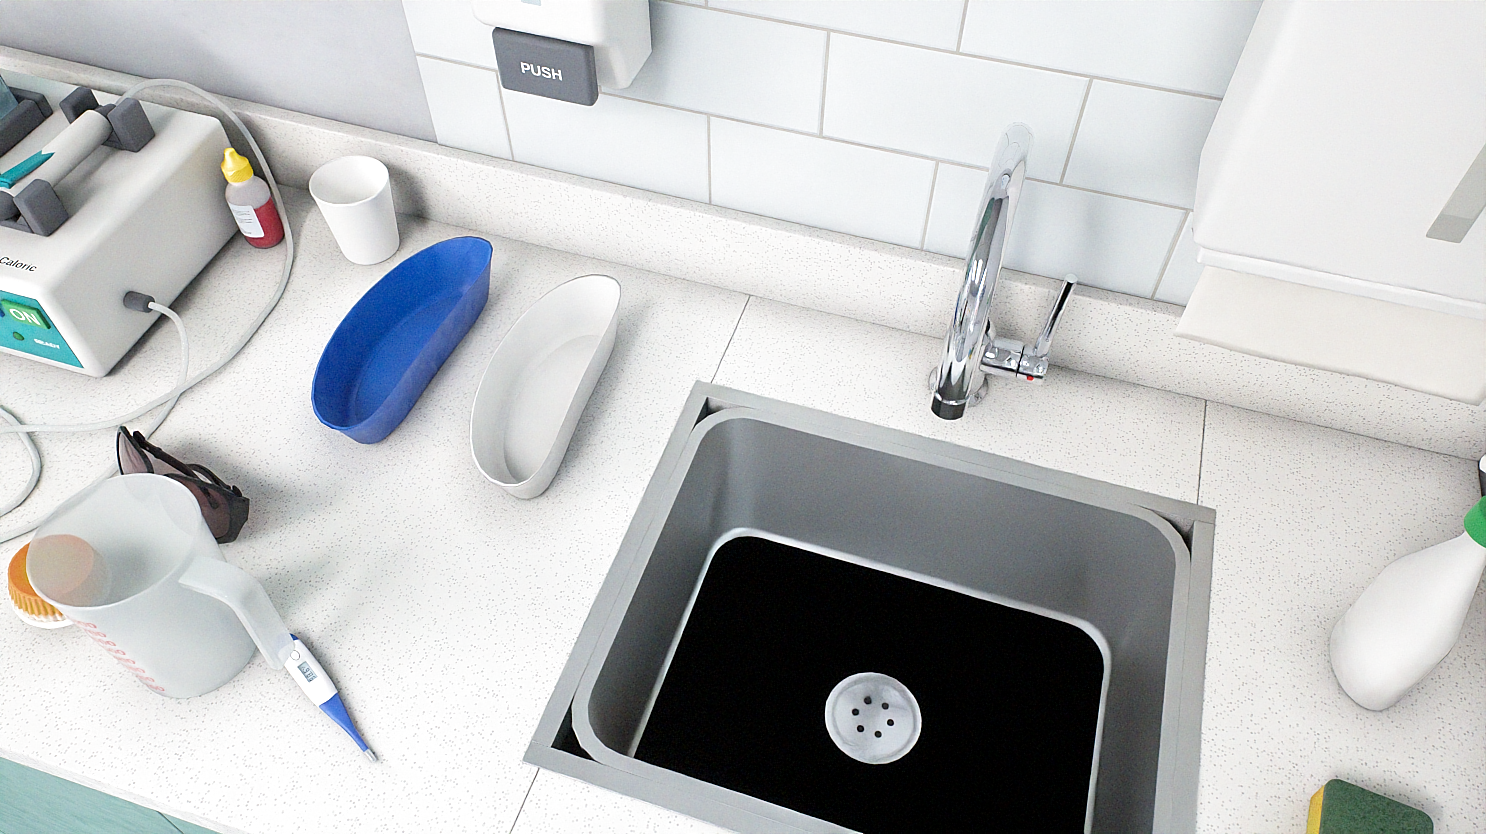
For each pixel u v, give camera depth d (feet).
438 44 3.291
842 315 3.534
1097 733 3.263
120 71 3.855
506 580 2.939
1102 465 3.175
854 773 3.188
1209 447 3.216
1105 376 3.379
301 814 2.560
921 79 2.872
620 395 3.335
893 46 2.827
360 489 3.121
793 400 3.324
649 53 3.029
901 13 2.754
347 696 2.738
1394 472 3.162
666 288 3.617
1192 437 3.238
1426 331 2.758
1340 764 2.638
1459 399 2.869
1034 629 3.474
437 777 2.612
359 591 2.919
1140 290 3.158
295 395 3.334
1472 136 2.185
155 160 3.394
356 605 2.894
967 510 3.276
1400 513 3.076
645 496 3.100
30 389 3.347
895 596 3.545
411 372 3.210
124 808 3.288
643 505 3.081
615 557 2.977
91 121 3.323
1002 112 2.871
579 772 2.613
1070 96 2.779
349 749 2.655
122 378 3.374
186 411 3.295
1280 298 2.810
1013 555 3.363
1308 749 2.660
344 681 2.762
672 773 2.613
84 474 3.153
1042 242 3.138
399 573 2.953
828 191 3.241
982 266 2.279
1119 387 3.356
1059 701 3.326
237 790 2.595
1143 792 2.692
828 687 3.352
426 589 2.923
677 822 2.547
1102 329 3.243
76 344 3.216
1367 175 2.310
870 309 3.475
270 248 3.730
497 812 2.561
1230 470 3.165
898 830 3.089
